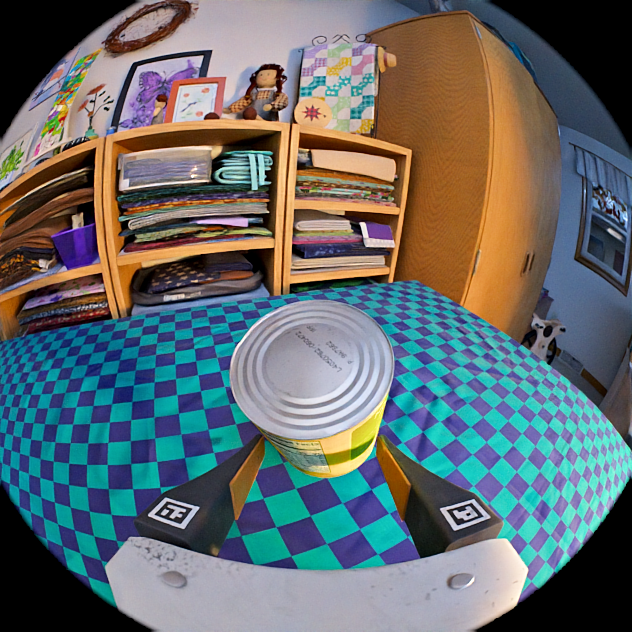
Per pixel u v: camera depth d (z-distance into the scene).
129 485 0.173
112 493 0.155
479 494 0.191
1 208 0.220
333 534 0.170
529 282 0.920
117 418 0.243
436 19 0.322
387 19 0.605
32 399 0.200
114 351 0.351
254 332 0.136
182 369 0.343
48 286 0.489
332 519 0.184
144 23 0.239
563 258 1.689
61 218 0.482
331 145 0.717
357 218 0.919
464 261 0.639
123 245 0.553
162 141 0.509
